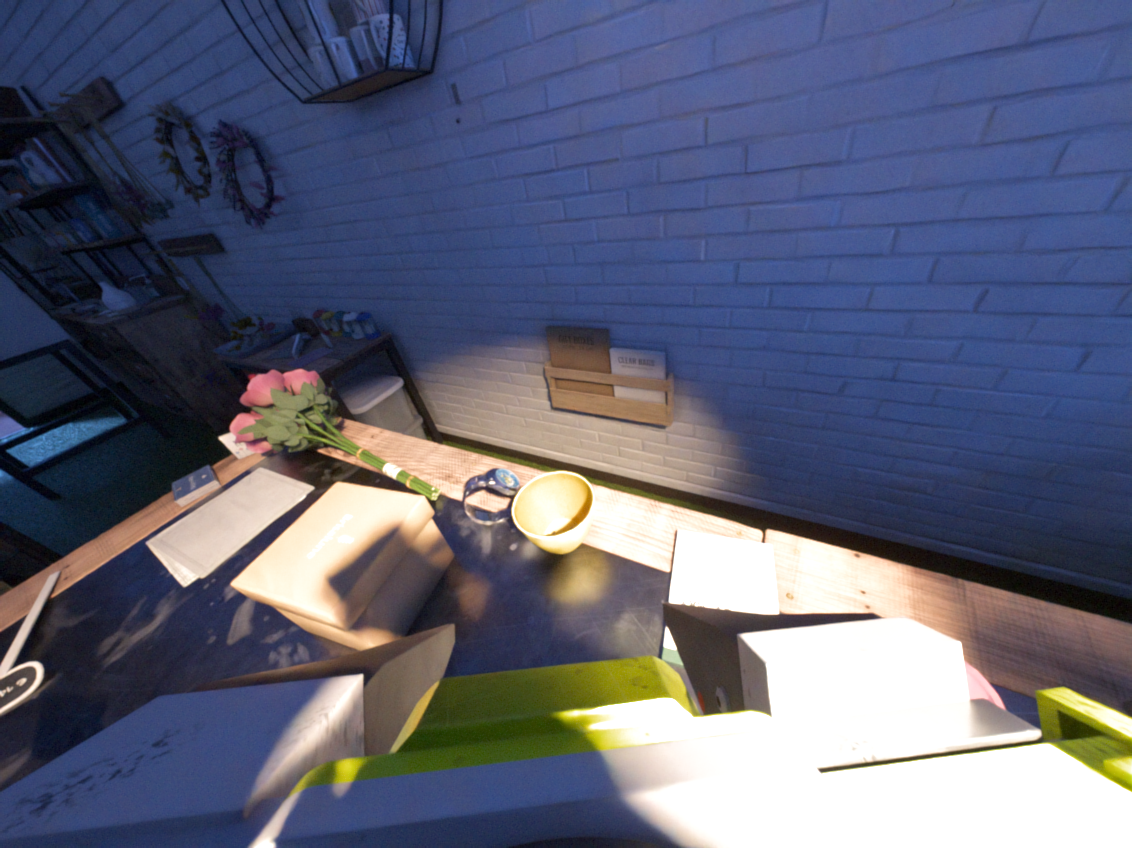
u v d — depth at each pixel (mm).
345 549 376
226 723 60
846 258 862
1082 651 312
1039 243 714
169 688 406
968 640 330
